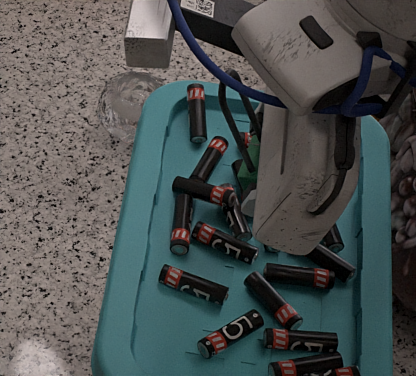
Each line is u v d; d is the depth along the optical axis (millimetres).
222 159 889
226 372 759
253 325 771
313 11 616
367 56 599
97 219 1217
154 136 887
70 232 1203
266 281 795
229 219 835
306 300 801
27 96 1339
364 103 643
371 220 836
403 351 1117
